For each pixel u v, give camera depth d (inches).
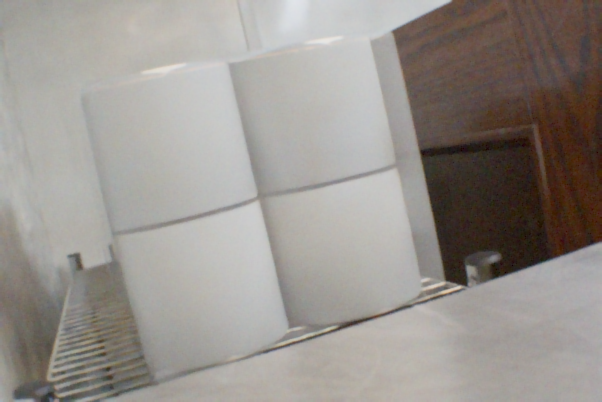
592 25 17.07
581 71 18.00
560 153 19.82
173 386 12.32
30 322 27.14
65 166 47.84
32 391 13.85
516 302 12.64
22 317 25.34
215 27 50.63
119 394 47.20
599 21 16.78
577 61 18.04
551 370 9.07
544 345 10.08
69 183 47.97
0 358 18.90
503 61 21.33
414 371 10.41
